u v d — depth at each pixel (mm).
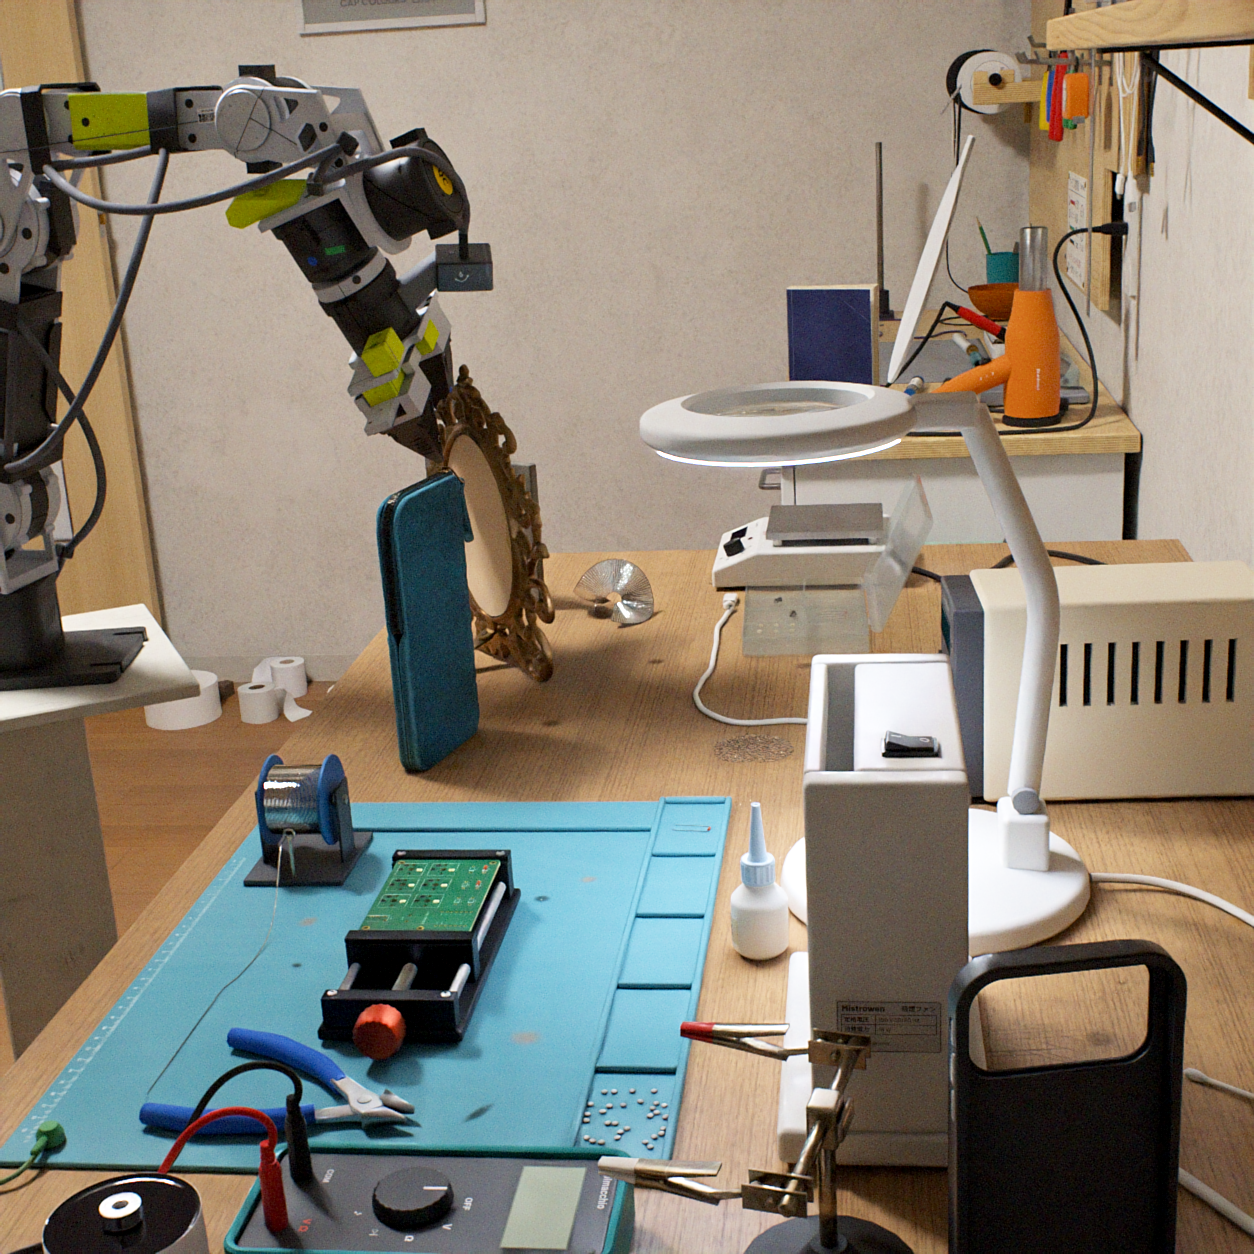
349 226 1283
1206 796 1077
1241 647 1046
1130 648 1051
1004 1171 611
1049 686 936
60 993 1531
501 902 975
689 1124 778
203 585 3713
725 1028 701
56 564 1490
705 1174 606
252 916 994
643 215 3369
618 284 3415
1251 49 1429
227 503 3651
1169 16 651
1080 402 2313
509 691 1348
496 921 954
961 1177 598
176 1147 674
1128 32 750
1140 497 2162
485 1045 846
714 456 860
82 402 1239
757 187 3328
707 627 1476
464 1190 696
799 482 2212
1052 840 998
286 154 1249
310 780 1033
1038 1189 614
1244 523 1571
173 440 3624
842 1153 734
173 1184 665
